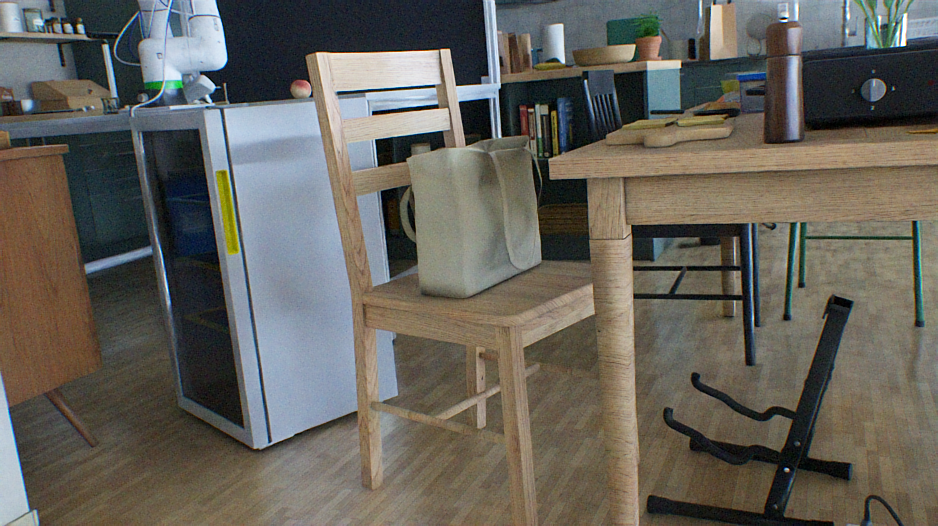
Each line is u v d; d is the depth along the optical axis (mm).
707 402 2168
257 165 2004
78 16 5209
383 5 3995
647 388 2299
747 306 2370
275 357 2090
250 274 2021
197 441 2202
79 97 4948
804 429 1521
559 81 4104
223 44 3163
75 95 4933
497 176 1689
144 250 4098
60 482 2027
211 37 3121
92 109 5048
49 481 2038
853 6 5646
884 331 2609
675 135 1330
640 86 3956
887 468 1749
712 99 5567
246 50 4337
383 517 1718
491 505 1729
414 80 1884
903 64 1262
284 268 2080
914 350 2422
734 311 2895
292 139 2059
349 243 1710
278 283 2074
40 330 2065
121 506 1872
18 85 4948
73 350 2154
